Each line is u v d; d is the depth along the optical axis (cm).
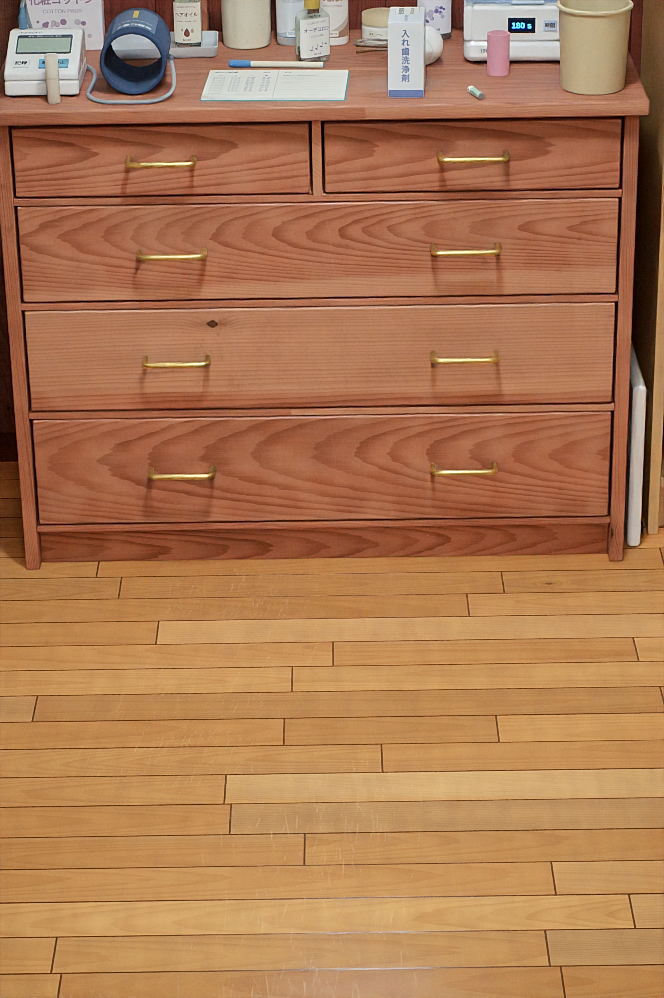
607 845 325.4
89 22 393.6
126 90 371.5
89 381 386.0
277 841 327.4
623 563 398.8
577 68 367.0
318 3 382.4
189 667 370.1
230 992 298.0
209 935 308.6
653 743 348.4
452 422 389.2
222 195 374.0
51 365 384.9
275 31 404.0
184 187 372.9
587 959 302.9
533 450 391.2
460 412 388.7
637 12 405.2
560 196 373.9
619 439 390.5
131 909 313.9
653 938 306.6
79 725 355.3
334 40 394.9
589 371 385.6
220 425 389.2
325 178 372.5
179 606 387.7
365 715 356.6
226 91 371.0
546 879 318.5
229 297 380.3
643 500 412.7
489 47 377.0
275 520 396.4
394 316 381.7
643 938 306.6
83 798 337.7
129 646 376.2
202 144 370.1
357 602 388.0
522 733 351.5
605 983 298.5
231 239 376.4
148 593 391.8
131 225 375.4
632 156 371.1
